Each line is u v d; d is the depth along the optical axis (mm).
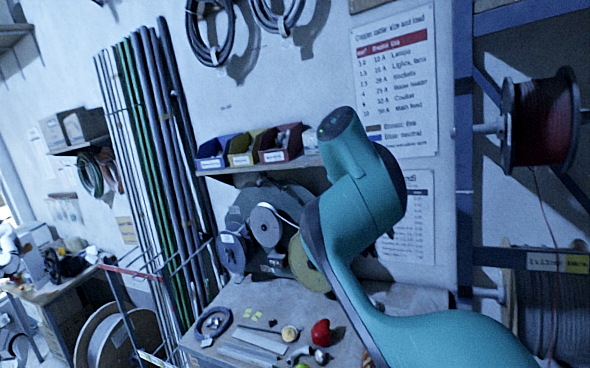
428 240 1228
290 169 1471
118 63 1711
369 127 1206
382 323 337
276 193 1420
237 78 1461
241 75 1444
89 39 1958
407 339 310
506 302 888
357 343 1140
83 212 2834
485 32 572
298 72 1291
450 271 1225
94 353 2252
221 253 1591
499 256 686
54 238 3454
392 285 1356
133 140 1789
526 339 794
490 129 783
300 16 1211
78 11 1925
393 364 314
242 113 1512
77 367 2258
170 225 1833
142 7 1632
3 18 2129
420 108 1090
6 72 2736
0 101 3012
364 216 417
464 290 747
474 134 806
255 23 1321
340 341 1169
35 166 3076
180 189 1723
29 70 2502
